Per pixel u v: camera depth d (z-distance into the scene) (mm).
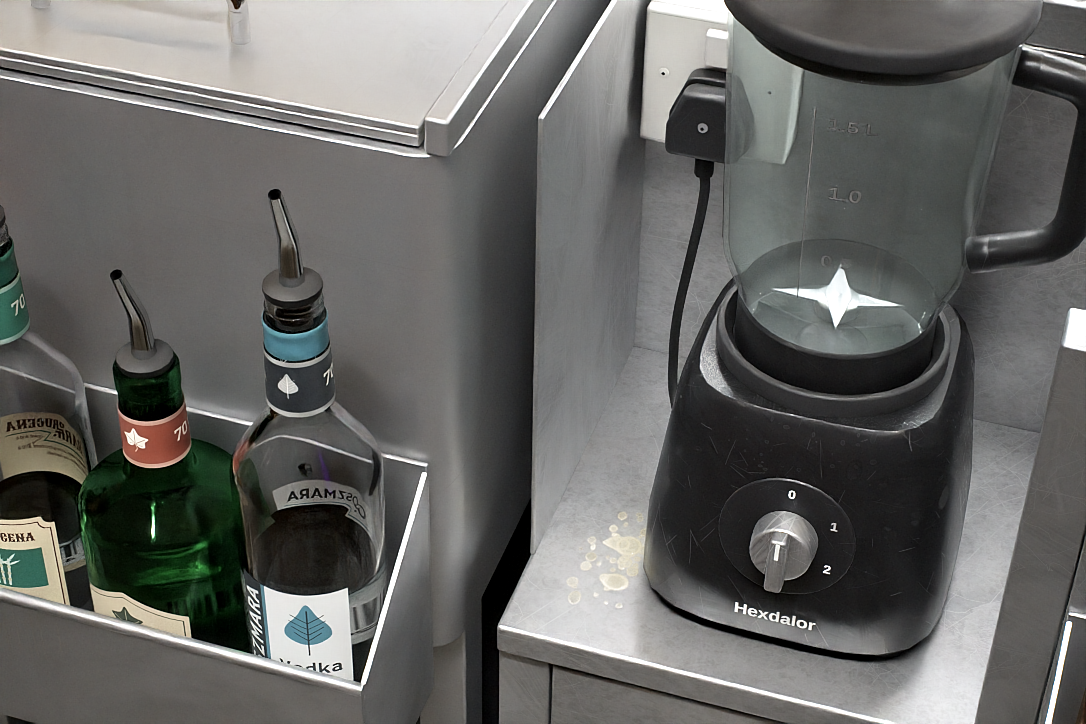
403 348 988
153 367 966
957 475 1041
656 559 1081
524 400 1147
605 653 1076
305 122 928
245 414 1052
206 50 961
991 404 1224
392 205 936
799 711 1053
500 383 1087
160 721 1068
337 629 1007
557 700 1115
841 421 997
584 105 1025
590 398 1190
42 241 1023
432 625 1102
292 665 1009
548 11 1024
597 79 1040
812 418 999
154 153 963
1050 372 1196
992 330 1191
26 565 1048
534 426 1074
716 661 1072
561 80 981
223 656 1015
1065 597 955
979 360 1208
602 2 1128
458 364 1002
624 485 1181
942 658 1075
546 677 1109
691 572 1065
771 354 1006
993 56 870
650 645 1080
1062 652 949
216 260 993
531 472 1202
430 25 983
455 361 999
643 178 1205
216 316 1016
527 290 1101
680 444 1036
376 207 940
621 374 1262
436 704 1178
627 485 1181
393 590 1015
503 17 976
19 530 1032
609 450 1205
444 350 989
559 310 1067
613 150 1111
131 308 947
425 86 937
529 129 1035
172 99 945
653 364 1271
